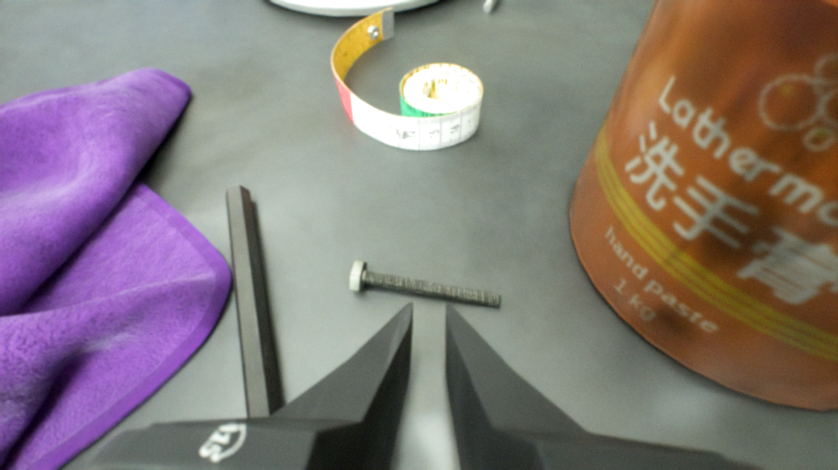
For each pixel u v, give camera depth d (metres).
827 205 0.071
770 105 0.071
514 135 0.192
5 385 0.100
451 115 0.175
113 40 0.262
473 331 0.104
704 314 0.105
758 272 0.088
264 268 0.152
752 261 0.087
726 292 0.096
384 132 0.186
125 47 0.256
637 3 0.265
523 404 0.074
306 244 0.158
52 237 0.144
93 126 0.171
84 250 0.158
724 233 0.089
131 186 0.178
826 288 0.080
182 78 0.232
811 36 0.063
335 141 0.194
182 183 0.181
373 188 0.175
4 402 0.103
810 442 0.111
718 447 0.111
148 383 0.126
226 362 0.131
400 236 0.159
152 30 0.269
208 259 0.152
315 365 0.129
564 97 0.208
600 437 0.059
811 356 0.094
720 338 0.106
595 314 0.136
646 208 0.106
